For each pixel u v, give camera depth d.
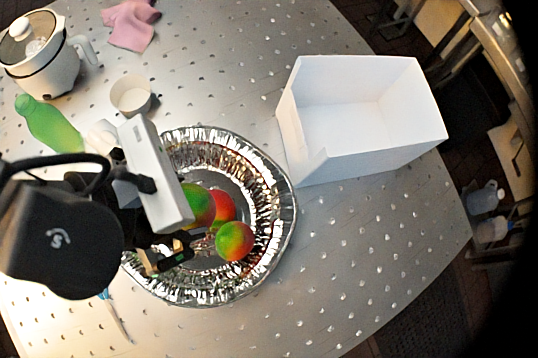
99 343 0.470
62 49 0.550
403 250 0.531
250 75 0.676
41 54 0.502
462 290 1.154
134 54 0.699
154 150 0.210
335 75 0.520
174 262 0.266
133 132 0.219
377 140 0.609
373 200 0.573
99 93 0.661
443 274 1.198
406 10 1.684
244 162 0.543
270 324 0.490
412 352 1.047
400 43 1.772
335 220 0.560
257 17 0.744
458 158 1.459
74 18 0.757
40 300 0.494
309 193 0.580
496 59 0.702
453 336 1.039
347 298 0.502
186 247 0.299
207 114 0.640
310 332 0.481
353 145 0.605
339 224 0.557
